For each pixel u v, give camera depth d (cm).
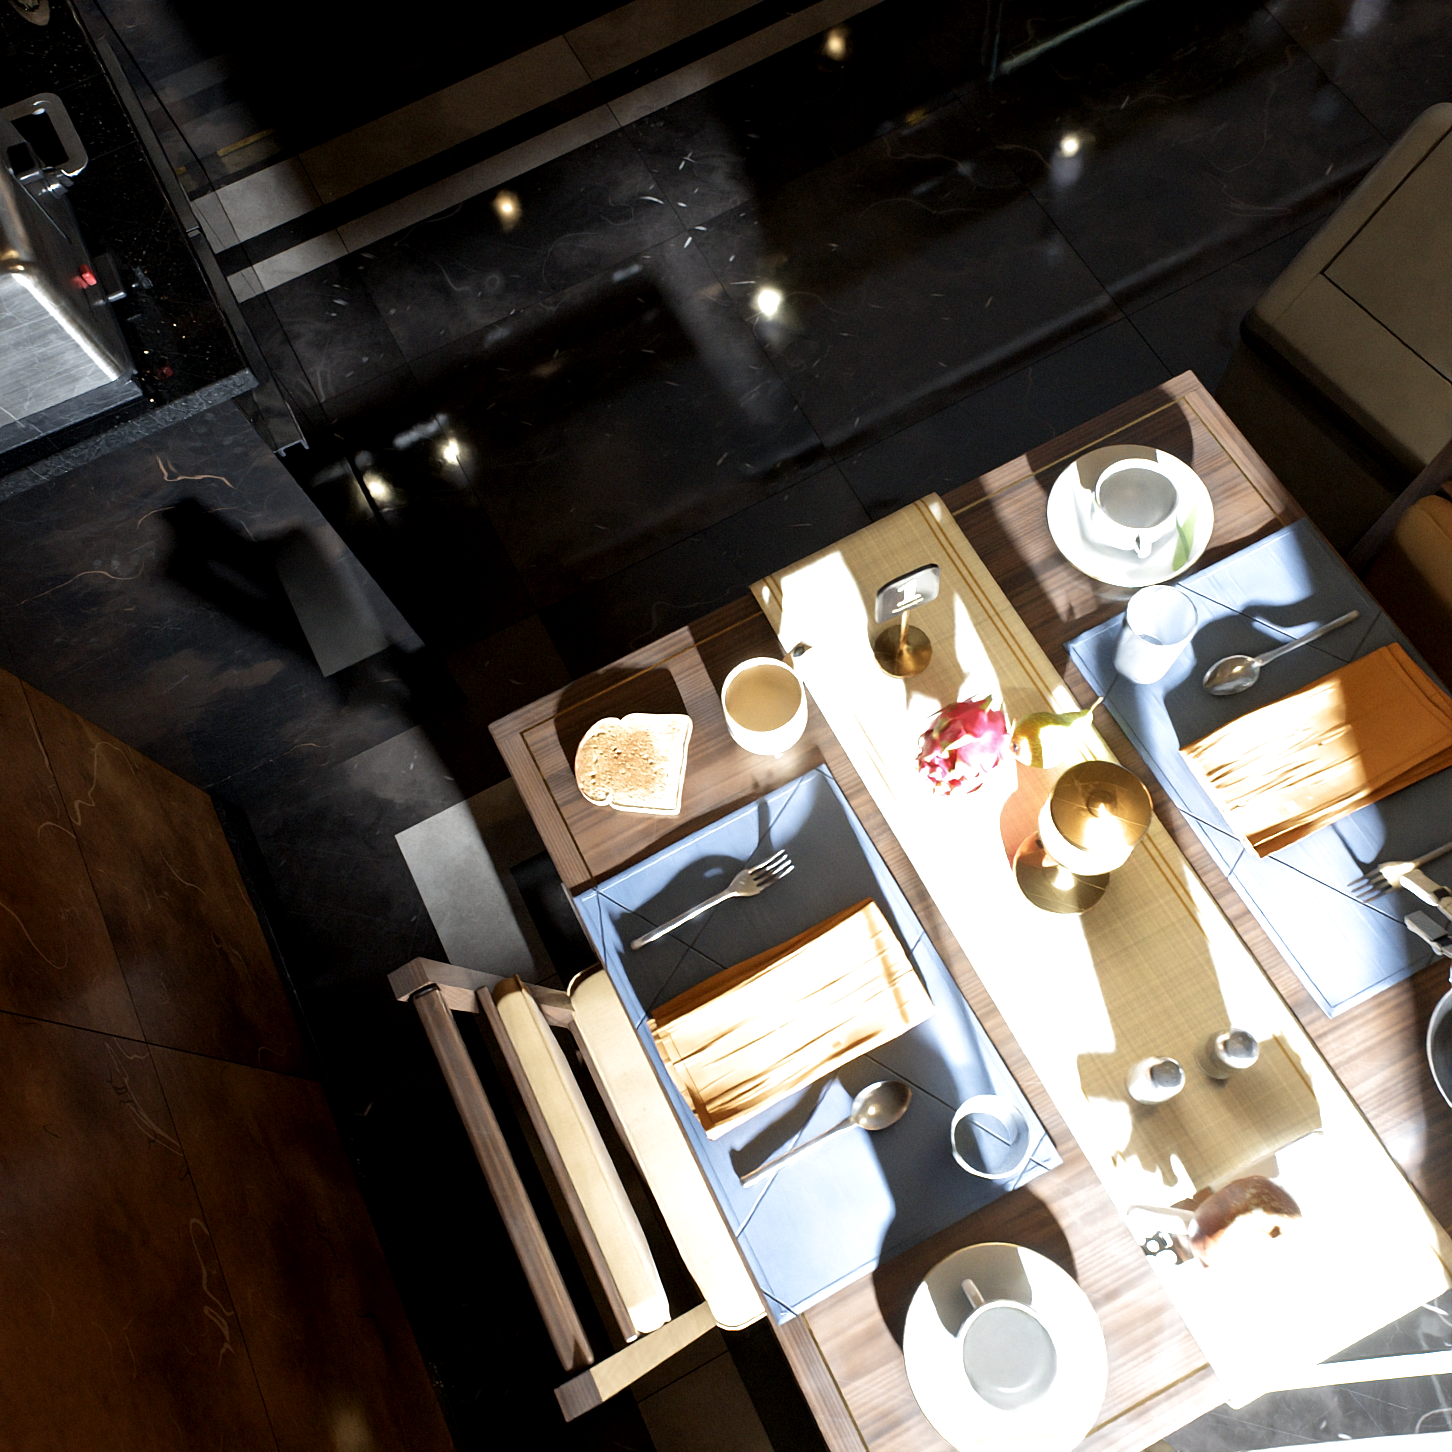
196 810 206.6
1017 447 236.6
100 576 158.6
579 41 277.9
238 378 141.4
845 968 130.7
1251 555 144.2
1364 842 132.7
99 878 161.1
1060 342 243.3
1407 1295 118.8
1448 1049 119.5
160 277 146.1
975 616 144.7
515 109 273.2
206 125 262.2
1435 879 130.9
